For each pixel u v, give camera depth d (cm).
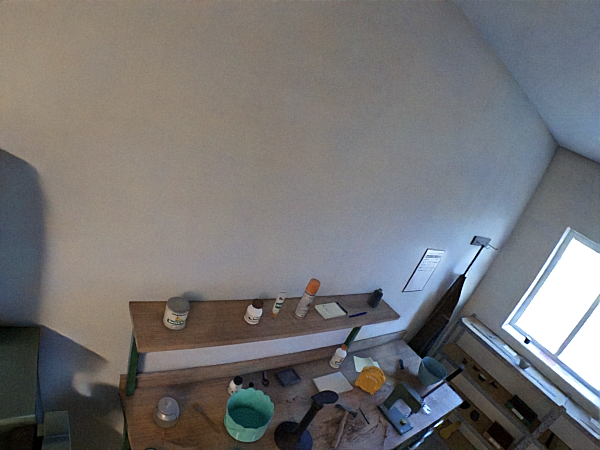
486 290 265.0
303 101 95.0
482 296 267.1
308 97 95.1
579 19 72.7
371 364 185.6
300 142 101.9
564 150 222.5
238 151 92.4
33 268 74.7
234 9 71.5
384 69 103.9
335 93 99.2
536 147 201.4
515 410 207.5
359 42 93.9
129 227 85.7
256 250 115.0
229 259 110.6
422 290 207.7
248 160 95.6
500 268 257.6
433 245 183.9
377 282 170.5
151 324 92.3
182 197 90.2
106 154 73.1
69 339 90.9
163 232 92.3
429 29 104.5
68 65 58.6
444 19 105.5
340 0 83.6
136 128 74.2
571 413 176.2
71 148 67.6
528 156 200.3
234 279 116.4
